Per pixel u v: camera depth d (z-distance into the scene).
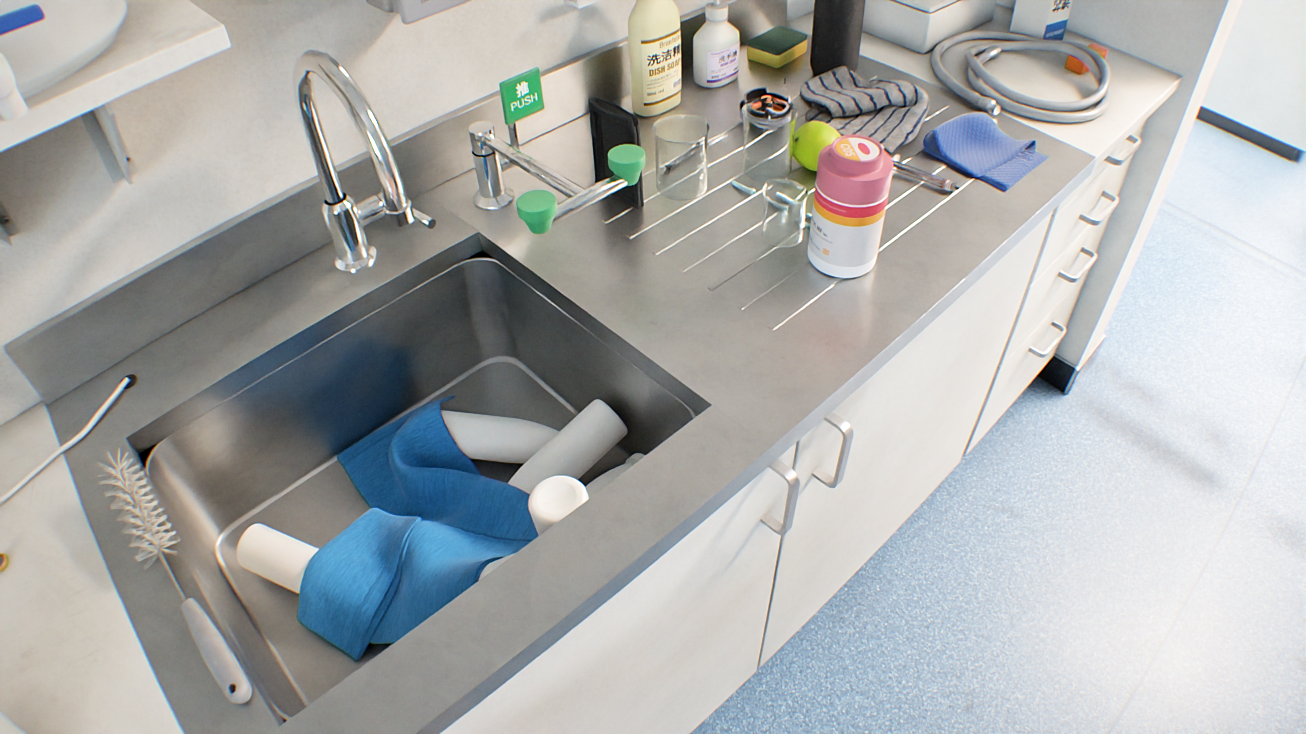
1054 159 1.093
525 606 0.644
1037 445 1.797
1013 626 1.488
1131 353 1.993
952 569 1.587
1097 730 1.324
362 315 0.935
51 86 0.487
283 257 0.956
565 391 1.059
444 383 1.096
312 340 0.899
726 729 1.380
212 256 0.882
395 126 0.994
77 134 0.712
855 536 1.333
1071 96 1.232
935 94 1.226
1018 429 1.833
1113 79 1.284
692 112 1.189
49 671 0.590
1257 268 2.234
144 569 0.664
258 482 0.943
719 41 1.187
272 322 0.893
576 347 0.959
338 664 0.818
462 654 0.614
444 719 0.588
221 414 0.855
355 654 0.818
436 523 0.888
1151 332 2.046
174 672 0.595
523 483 0.913
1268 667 1.372
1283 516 1.613
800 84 1.248
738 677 1.301
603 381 0.952
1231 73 2.700
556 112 1.151
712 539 0.870
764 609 1.176
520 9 1.029
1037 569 1.573
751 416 0.778
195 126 0.803
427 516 0.944
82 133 0.715
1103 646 1.441
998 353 1.400
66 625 0.621
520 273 0.968
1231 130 2.813
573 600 0.647
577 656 0.787
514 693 0.732
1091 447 1.785
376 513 0.909
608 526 0.697
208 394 0.829
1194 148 2.733
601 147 0.997
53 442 0.771
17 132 0.465
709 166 1.083
